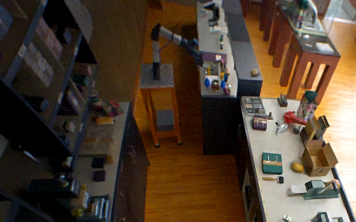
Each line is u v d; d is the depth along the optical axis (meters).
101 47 2.116
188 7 4.794
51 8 1.320
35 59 1.080
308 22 3.300
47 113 1.057
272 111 2.194
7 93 0.884
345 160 3.378
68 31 1.328
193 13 4.709
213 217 2.546
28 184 1.128
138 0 3.689
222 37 2.670
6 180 1.020
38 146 1.108
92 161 1.532
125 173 1.753
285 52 4.609
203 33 2.768
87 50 1.497
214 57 2.501
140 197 2.165
